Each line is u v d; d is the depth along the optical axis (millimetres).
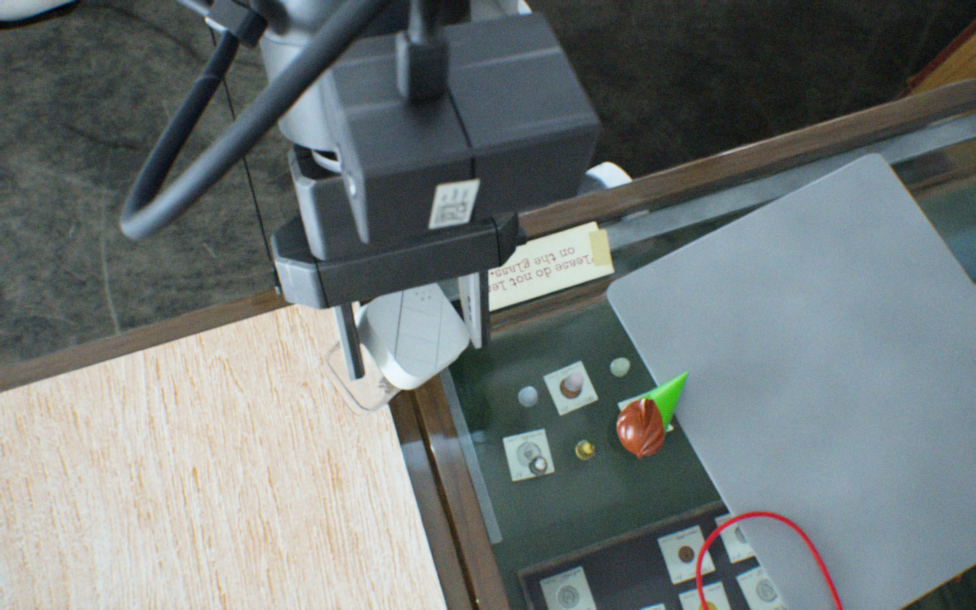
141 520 530
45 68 1672
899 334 568
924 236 590
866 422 550
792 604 515
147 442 545
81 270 1543
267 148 1622
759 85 1671
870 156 609
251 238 1565
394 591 518
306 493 535
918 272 582
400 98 189
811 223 592
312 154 329
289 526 529
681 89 1667
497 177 195
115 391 555
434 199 194
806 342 566
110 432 546
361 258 331
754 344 565
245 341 566
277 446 544
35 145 1621
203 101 242
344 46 158
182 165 1610
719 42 1700
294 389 556
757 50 1695
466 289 392
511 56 199
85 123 1636
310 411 551
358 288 338
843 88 1670
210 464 541
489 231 344
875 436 547
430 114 187
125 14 1712
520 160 191
